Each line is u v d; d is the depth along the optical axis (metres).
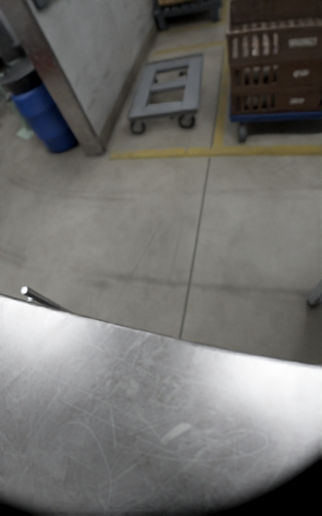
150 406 0.159
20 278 1.410
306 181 1.176
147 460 0.142
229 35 1.009
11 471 0.158
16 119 2.474
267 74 1.130
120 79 1.909
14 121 2.465
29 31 1.142
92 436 0.159
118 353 0.183
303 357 0.829
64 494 0.142
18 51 1.671
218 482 0.125
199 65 1.691
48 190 1.734
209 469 0.130
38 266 1.415
